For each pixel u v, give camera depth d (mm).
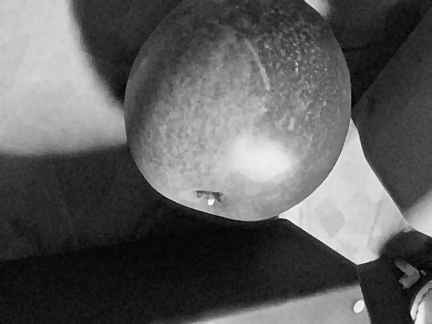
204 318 189
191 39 174
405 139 228
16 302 192
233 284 207
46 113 219
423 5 275
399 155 230
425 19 247
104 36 220
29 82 214
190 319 187
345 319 213
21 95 214
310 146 178
